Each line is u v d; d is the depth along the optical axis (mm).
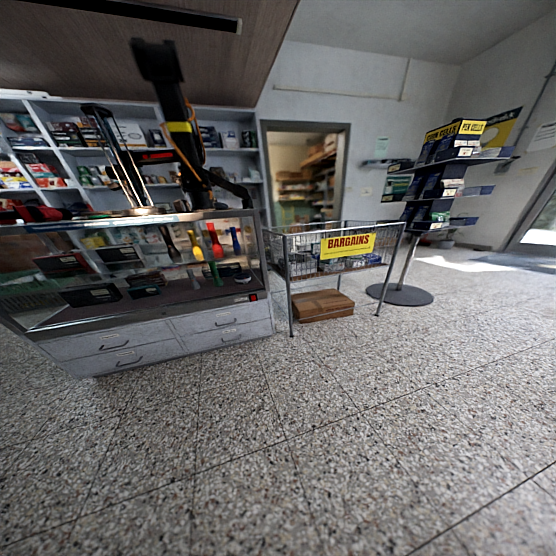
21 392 884
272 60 1391
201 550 431
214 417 713
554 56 1765
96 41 1146
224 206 732
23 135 1656
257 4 1007
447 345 977
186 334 901
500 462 537
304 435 635
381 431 631
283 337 1131
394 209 3210
